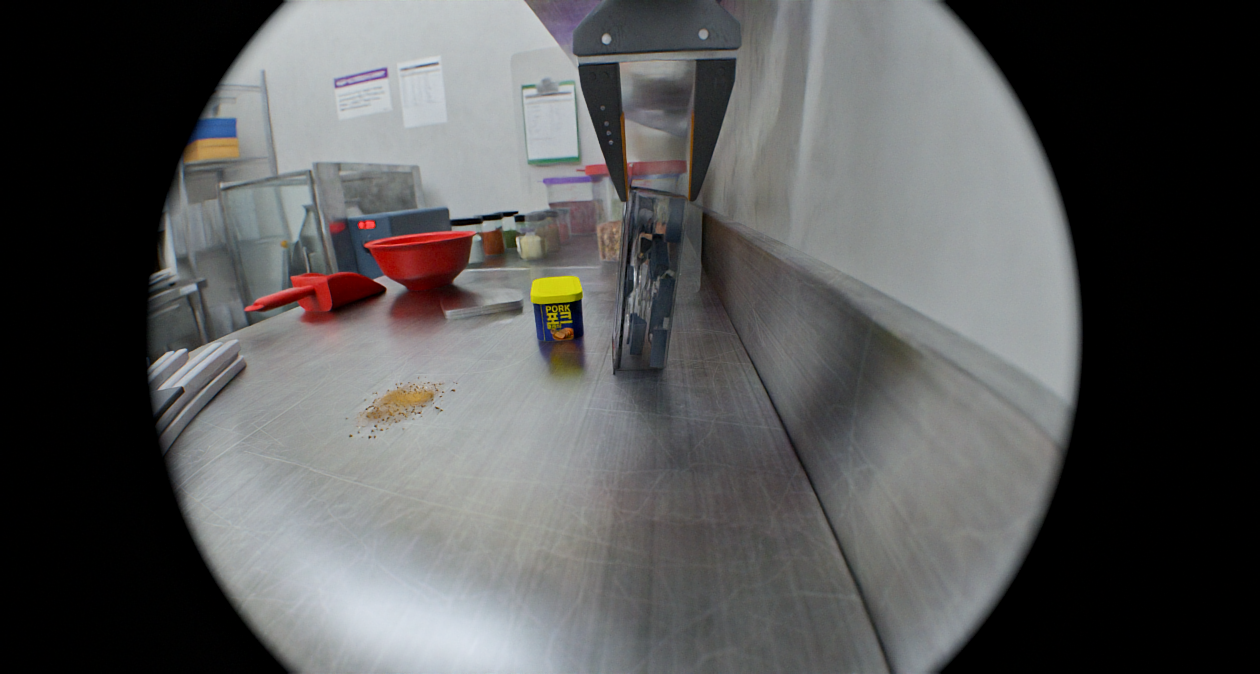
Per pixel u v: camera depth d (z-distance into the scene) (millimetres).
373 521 188
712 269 632
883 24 152
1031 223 89
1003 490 78
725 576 155
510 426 268
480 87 1638
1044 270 85
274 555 163
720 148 668
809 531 173
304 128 1768
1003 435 80
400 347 422
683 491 204
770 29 329
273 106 1742
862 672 112
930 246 138
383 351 412
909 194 149
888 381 133
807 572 153
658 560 165
